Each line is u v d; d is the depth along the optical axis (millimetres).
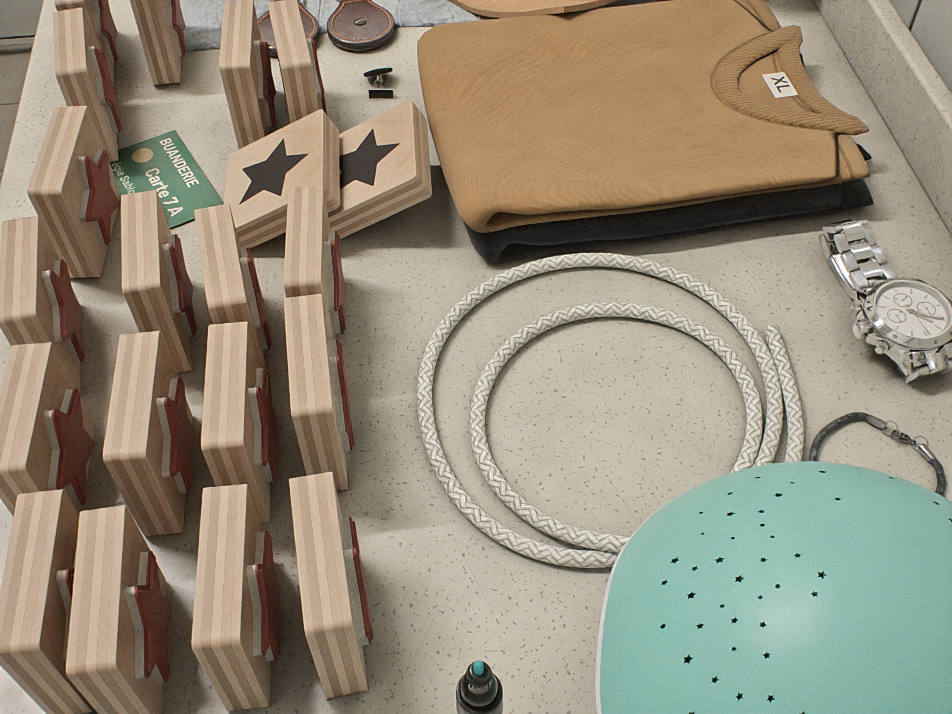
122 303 578
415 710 433
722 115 630
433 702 435
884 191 629
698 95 643
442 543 482
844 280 575
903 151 647
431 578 471
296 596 466
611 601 380
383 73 690
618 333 561
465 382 541
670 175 589
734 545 348
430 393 529
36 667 392
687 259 595
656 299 576
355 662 411
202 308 575
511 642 452
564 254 598
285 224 587
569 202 571
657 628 349
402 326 565
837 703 307
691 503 388
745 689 319
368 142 610
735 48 673
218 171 646
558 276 587
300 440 460
